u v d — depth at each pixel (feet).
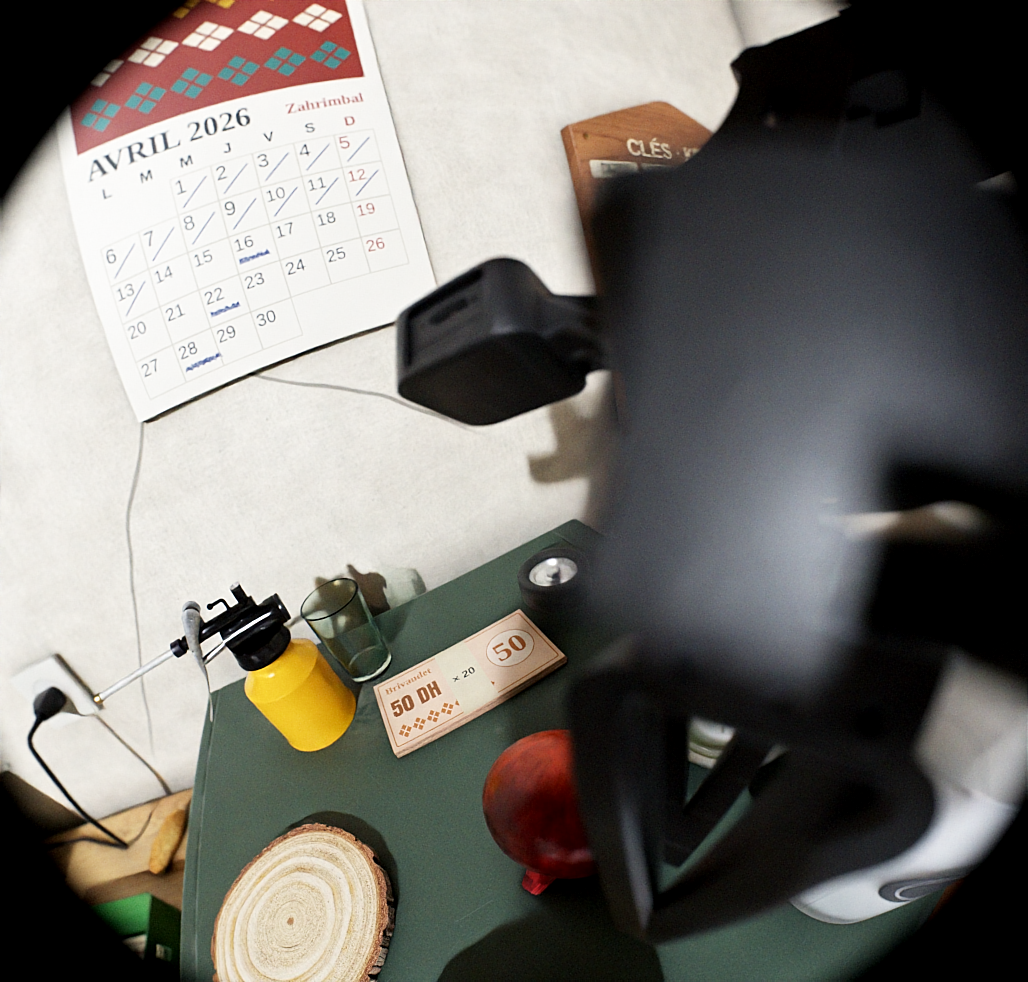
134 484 0.876
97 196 0.571
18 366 0.599
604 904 0.430
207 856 0.537
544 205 1.209
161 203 0.674
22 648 0.735
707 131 1.326
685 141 1.292
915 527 1.803
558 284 1.331
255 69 0.640
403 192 0.978
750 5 1.123
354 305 1.031
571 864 0.386
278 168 0.794
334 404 1.117
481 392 0.377
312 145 0.811
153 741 1.049
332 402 1.112
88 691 0.890
